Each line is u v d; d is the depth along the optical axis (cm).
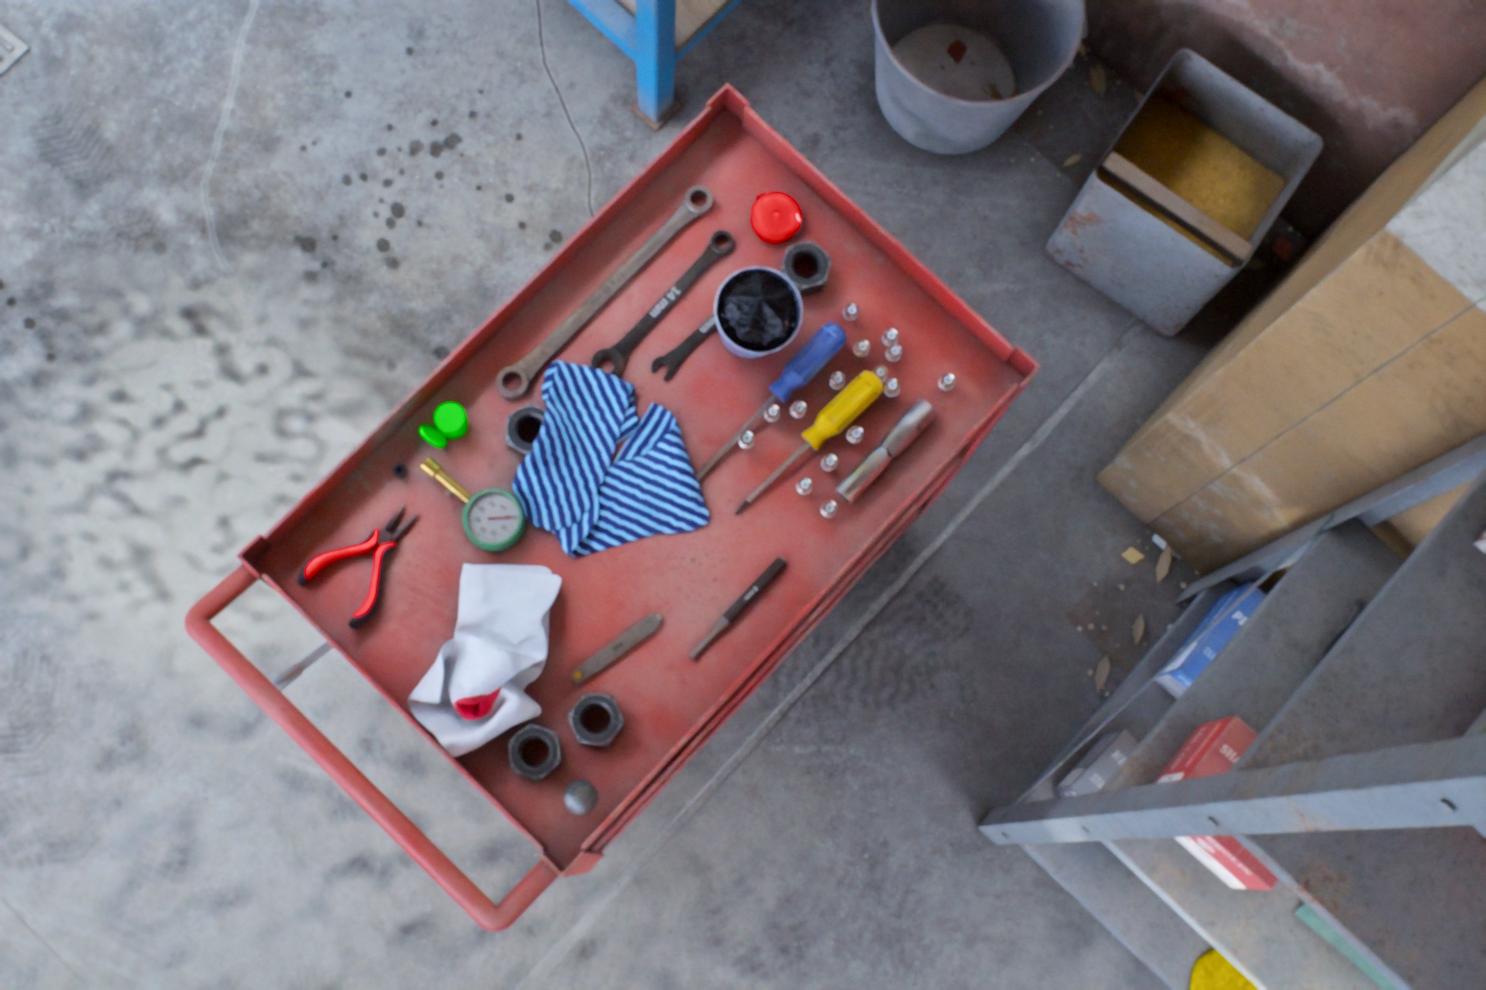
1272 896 177.6
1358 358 166.8
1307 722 139.4
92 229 244.5
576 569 163.5
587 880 228.4
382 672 160.3
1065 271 251.4
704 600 163.5
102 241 244.2
